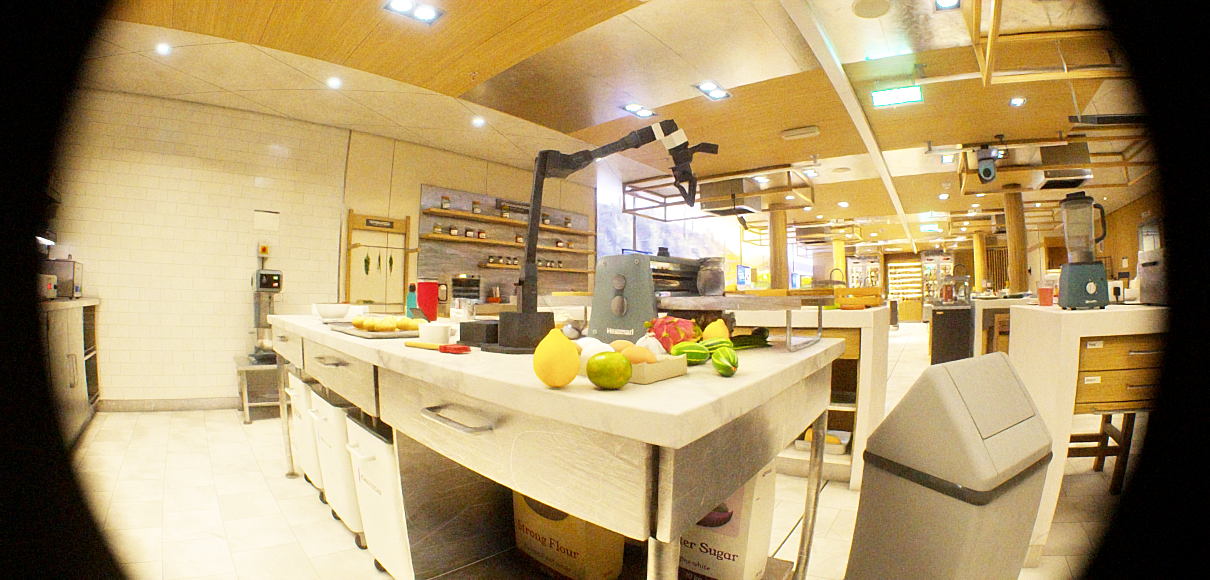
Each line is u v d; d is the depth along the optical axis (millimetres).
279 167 3353
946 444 693
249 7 1645
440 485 1071
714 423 504
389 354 877
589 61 2716
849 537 1499
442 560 1043
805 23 2019
